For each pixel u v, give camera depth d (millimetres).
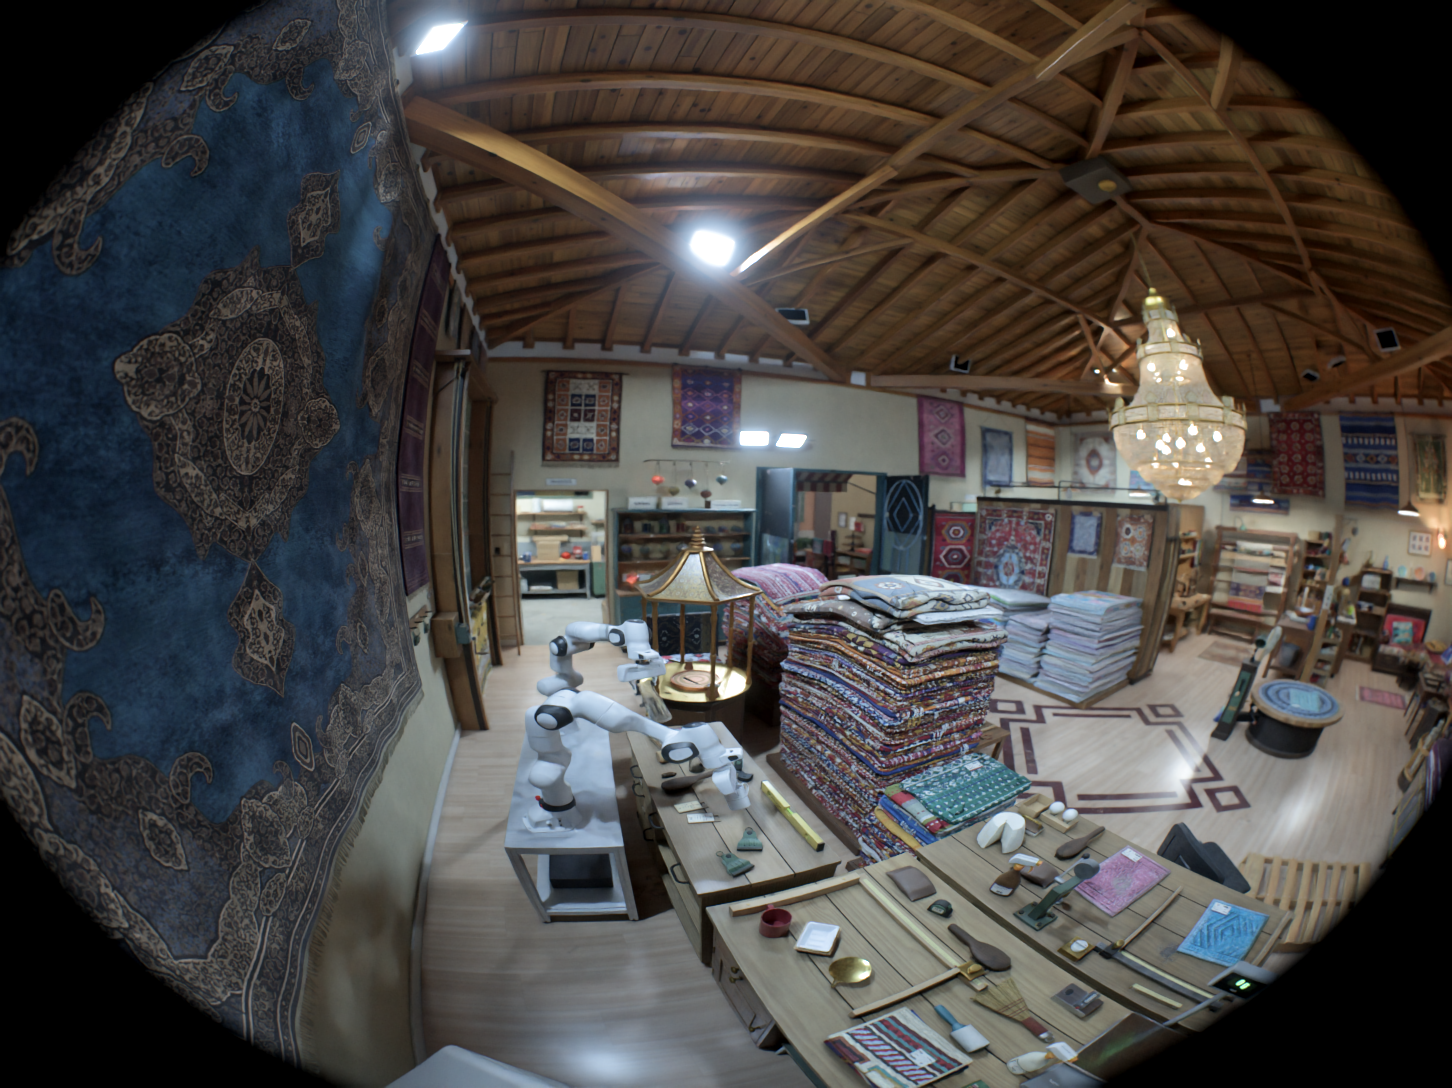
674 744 1309
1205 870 561
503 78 1003
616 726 1313
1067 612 3537
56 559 220
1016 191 2552
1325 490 2931
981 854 1090
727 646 4045
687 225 3212
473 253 2748
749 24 815
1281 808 925
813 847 1207
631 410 5448
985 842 1123
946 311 4770
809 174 2475
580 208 1974
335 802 962
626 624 1788
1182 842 778
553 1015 688
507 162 1437
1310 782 936
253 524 877
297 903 476
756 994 576
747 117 1755
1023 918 705
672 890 1555
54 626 192
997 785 1534
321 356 1136
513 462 5074
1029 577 5008
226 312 581
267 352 816
